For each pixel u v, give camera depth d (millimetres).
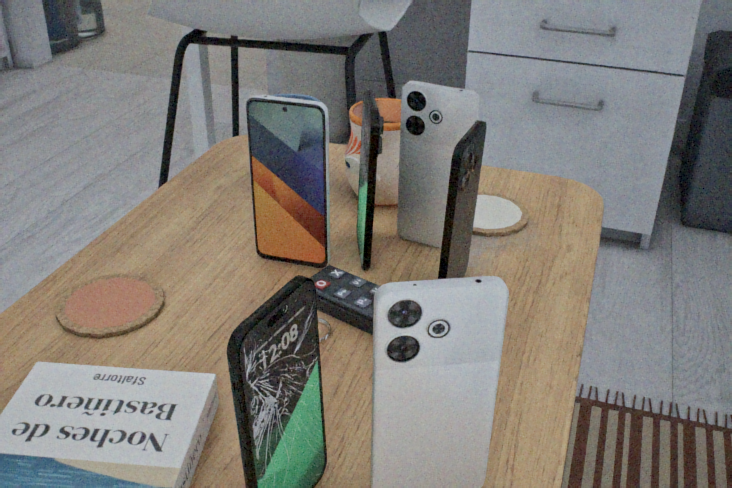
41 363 581
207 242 797
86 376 569
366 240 732
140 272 746
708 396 1240
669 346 1352
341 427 569
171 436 518
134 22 3180
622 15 1415
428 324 439
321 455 519
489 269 760
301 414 480
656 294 1493
